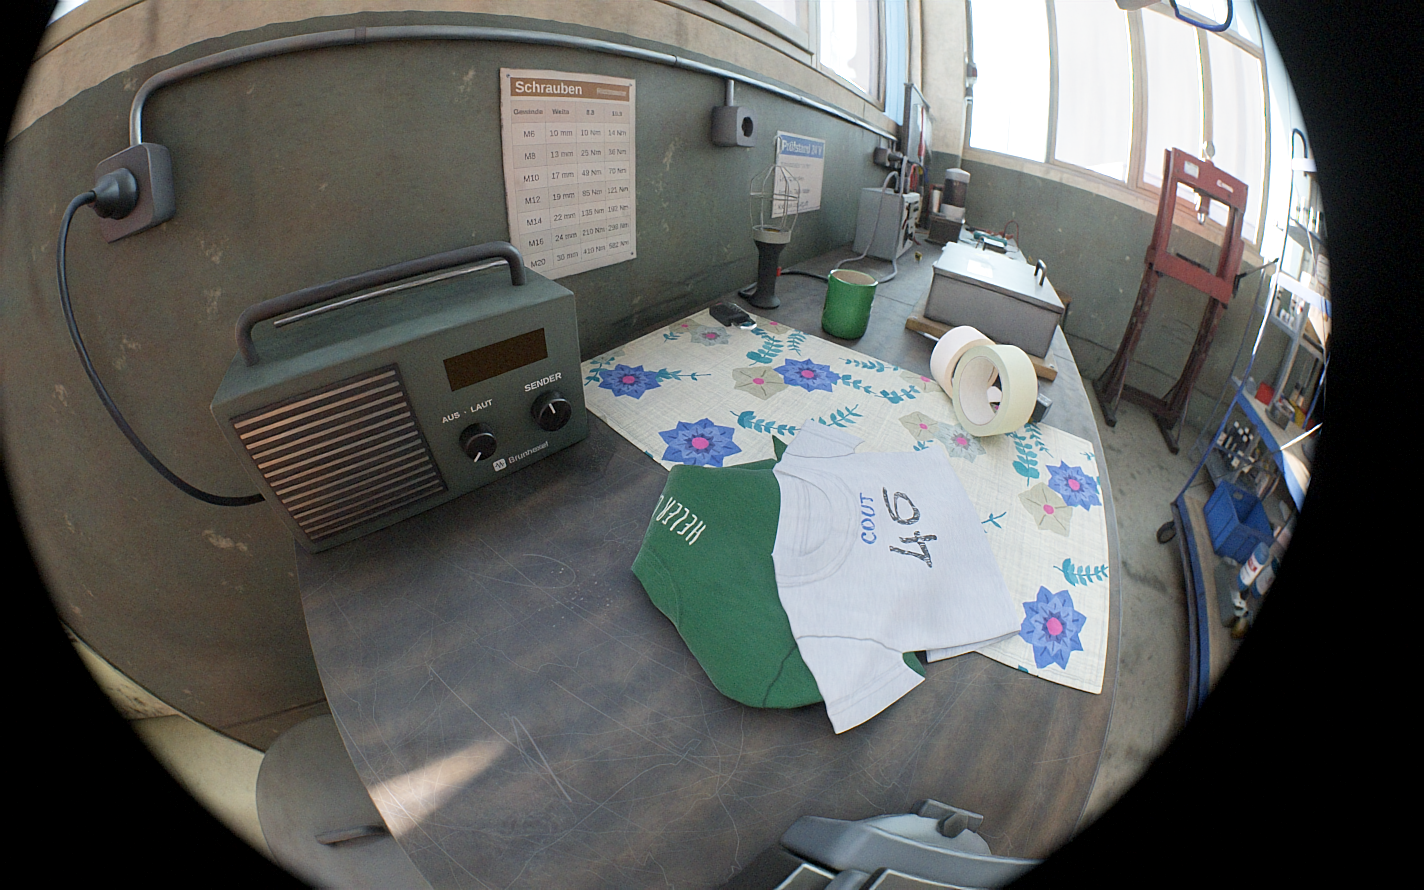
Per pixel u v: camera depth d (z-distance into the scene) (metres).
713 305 0.694
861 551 0.221
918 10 1.674
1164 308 1.114
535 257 0.486
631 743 0.125
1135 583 0.429
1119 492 0.833
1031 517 0.221
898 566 0.201
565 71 0.426
